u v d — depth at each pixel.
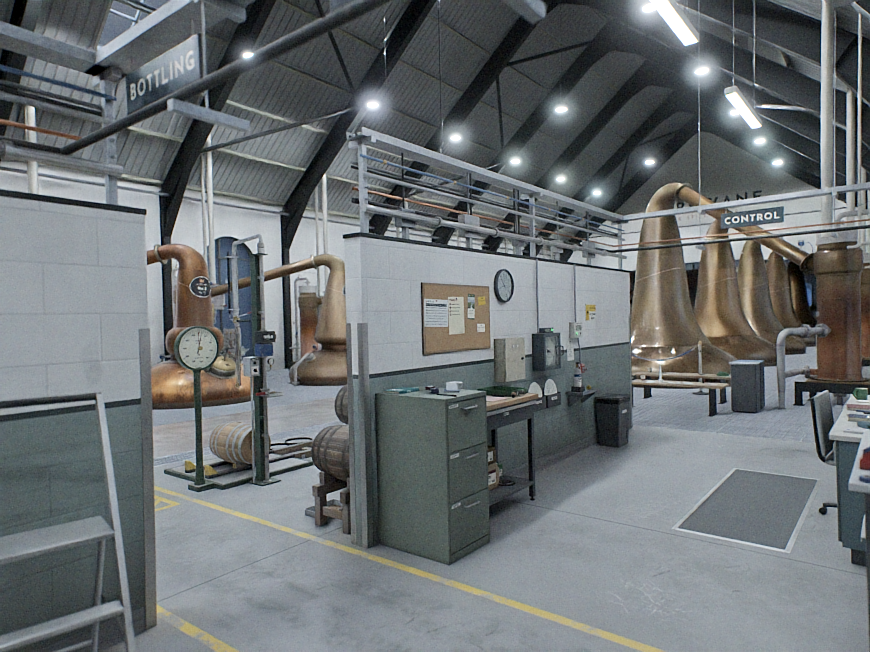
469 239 4.929
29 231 2.551
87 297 2.725
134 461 2.885
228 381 11.106
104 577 2.778
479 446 3.838
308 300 17.971
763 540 3.870
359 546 3.907
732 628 2.816
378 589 3.281
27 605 2.541
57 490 2.626
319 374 13.762
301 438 7.520
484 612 2.999
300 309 18.089
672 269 12.803
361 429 3.865
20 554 2.058
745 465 5.767
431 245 4.413
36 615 2.567
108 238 2.799
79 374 2.696
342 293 14.642
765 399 10.080
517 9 1.465
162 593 3.319
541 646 2.685
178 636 2.860
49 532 2.260
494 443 5.002
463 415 3.698
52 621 2.065
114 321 2.816
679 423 8.044
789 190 27.598
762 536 3.938
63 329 2.647
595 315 6.853
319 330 14.608
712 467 5.712
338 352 14.346
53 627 2.023
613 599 3.110
